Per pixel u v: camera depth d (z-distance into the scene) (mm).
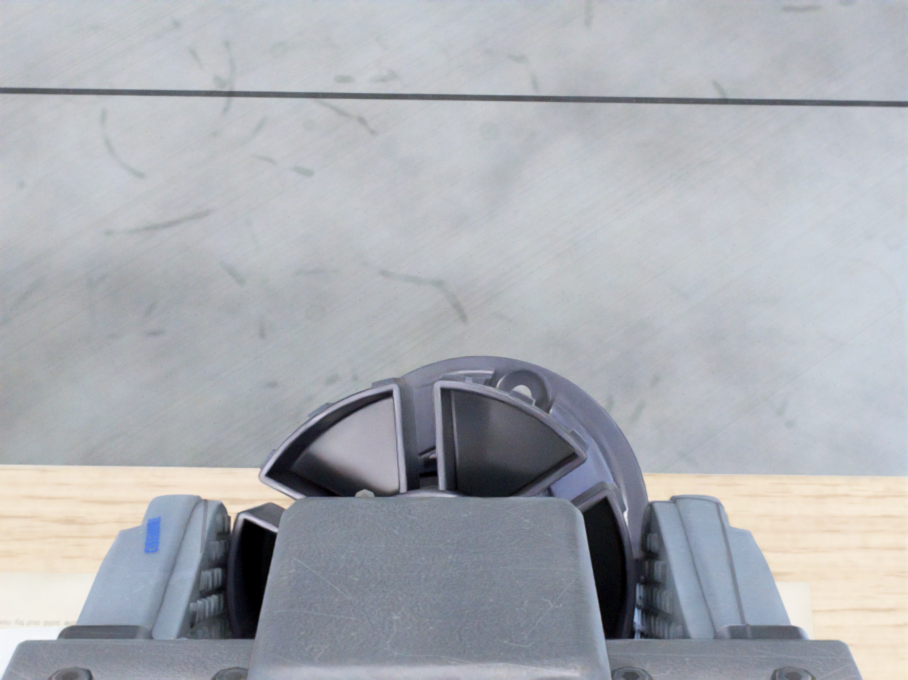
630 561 224
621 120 1472
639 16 1522
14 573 407
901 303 1396
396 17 1518
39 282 1392
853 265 1411
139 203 1427
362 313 1384
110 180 1437
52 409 1342
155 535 218
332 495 242
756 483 421
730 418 1347
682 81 1491
